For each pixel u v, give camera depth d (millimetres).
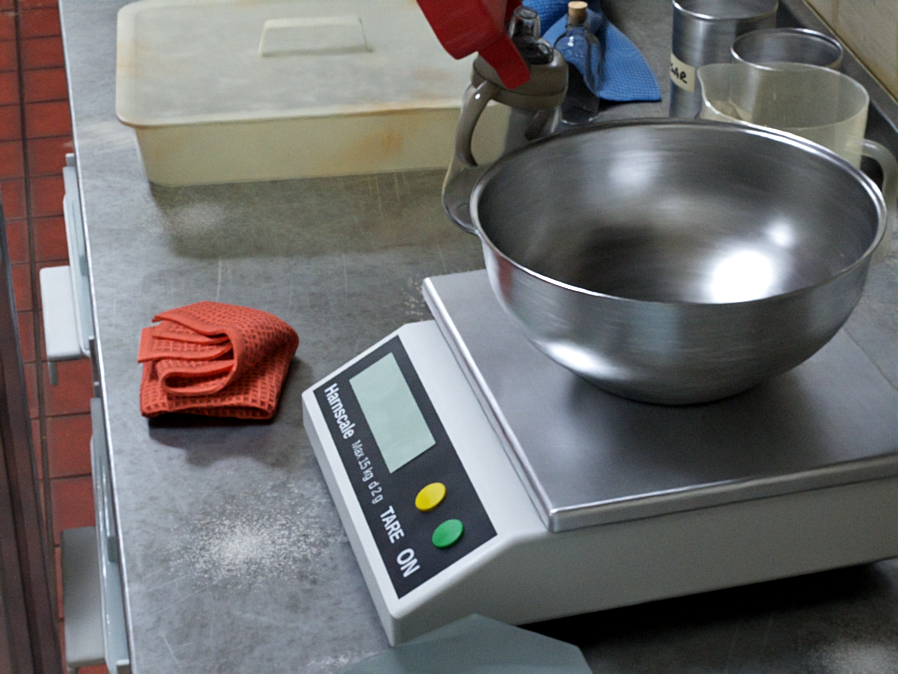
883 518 1259
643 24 2031
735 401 1272
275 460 1402
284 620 1258
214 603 1272
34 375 3248
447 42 1321
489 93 1402
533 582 1214
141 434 1431
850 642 1233
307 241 1664
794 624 1248
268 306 1577
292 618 1259
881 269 1613
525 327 1241
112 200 1728
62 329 2133
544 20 1945
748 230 1372
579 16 1802
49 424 3130
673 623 1250
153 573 1299
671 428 1247
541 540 1202
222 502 1362
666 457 1221
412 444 1303
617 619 1254
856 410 1261
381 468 1303
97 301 1587
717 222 1381
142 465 1399
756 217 1370
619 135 1370
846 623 1248
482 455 1267
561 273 1358
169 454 1410
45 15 4488
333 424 1361
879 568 1293
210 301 1533
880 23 1783
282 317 1563
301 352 1520
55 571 2825
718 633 1242
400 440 1312
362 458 1320
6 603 1737
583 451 1228
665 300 1370
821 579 1285
